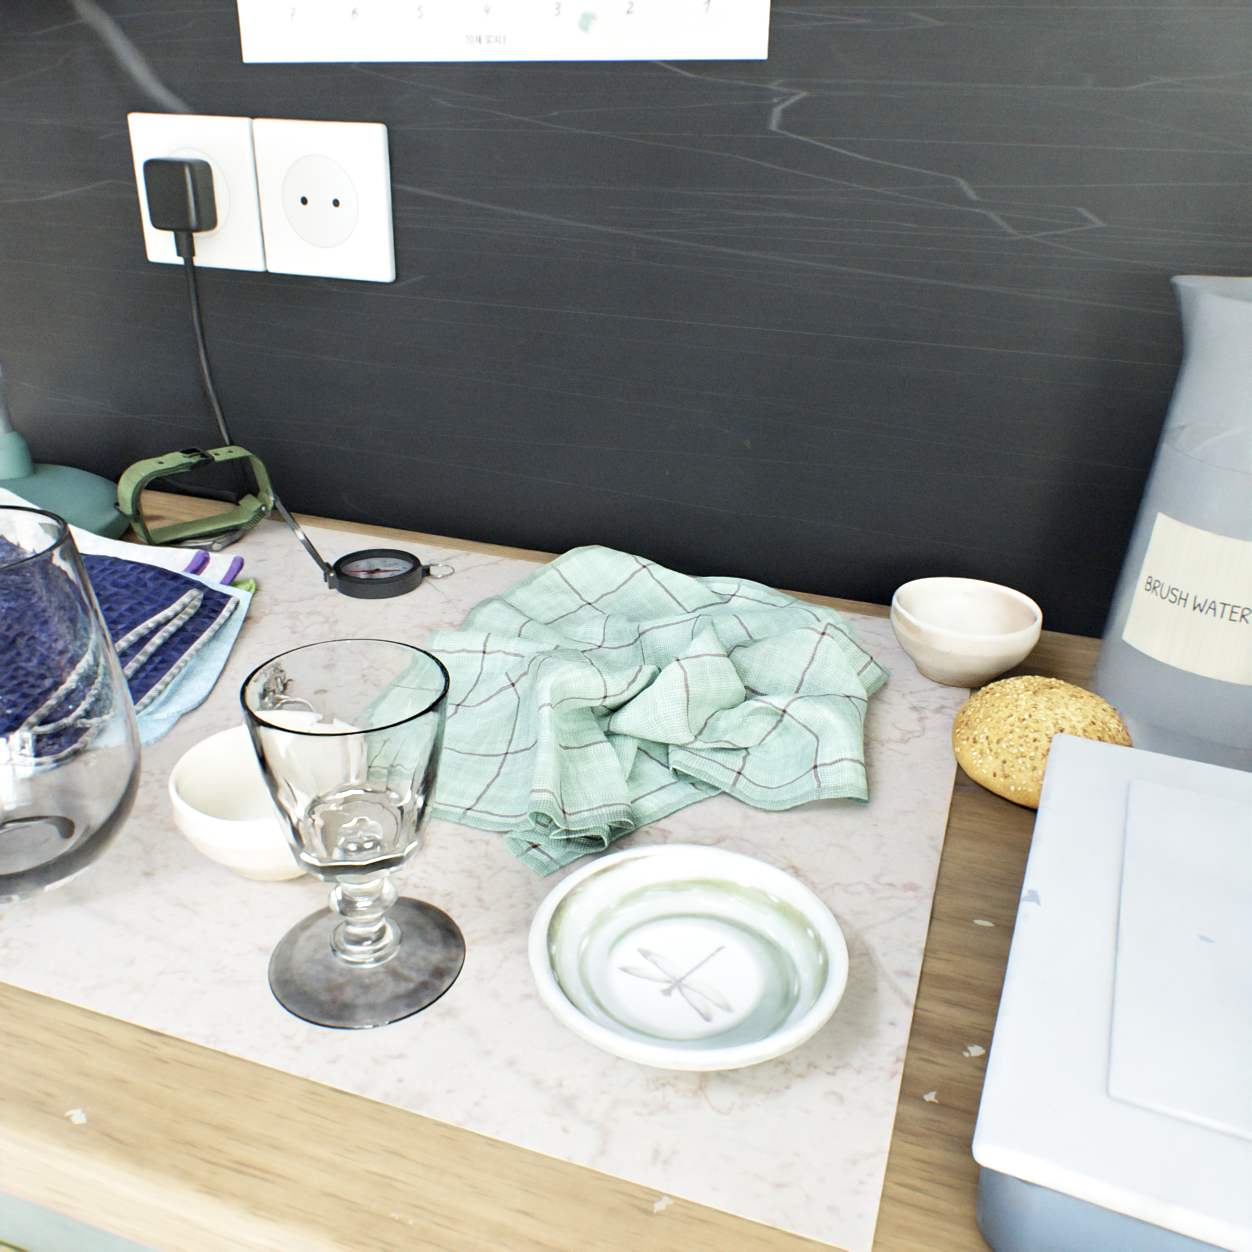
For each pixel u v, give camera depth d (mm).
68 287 757
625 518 689
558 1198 298
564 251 639
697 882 391
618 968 361
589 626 590
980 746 467
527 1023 351
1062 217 552
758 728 496
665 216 613
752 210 598
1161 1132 268
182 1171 302
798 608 596
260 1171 303
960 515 623
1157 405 571
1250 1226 246
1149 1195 253
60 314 768
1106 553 606
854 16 548
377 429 722
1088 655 592
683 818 450
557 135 615
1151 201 538
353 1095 326
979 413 600
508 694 505
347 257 673
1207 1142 266
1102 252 553
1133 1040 291
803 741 480
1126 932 328
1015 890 417
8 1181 324
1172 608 473
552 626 600
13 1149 317
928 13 538
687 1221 293
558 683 452
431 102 631
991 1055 290
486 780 468
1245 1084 279
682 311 630
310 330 710
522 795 453
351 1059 337
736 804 460
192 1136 312
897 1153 314
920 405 608
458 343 681
